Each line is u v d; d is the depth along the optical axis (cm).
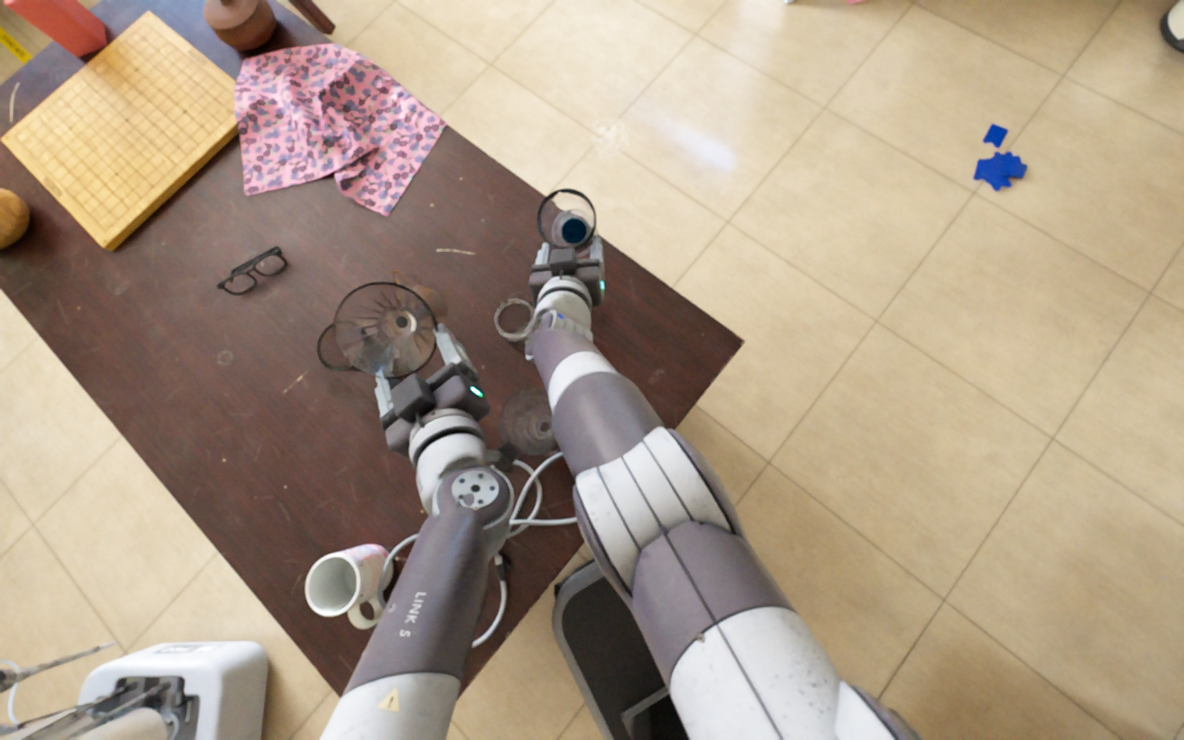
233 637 143.8
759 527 137.9
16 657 148.2
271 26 99.3
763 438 143.8
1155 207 149.9
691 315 78.4
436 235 86.3
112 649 146.1
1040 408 138.8
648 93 177.3
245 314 86.0
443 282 83.9
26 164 96.9
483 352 80.1
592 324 79.5
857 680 126.7
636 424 30.2
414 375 44.1
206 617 145.9
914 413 141.6
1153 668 121.5
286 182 91.9
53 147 97.3
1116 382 138.6
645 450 27.8
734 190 164.5
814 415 144.0
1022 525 131.9
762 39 178.5
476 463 39.6
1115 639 123.7
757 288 155.3
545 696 132.4
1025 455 136.1
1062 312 144.7
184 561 150.7
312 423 79.8
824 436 142.3
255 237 89.8
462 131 180.7
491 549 37.5
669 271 159.5
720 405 147.3
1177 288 143.4
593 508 26.1
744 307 154.1
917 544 133.1
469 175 88.8
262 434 80.1
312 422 79.8
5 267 93.3
